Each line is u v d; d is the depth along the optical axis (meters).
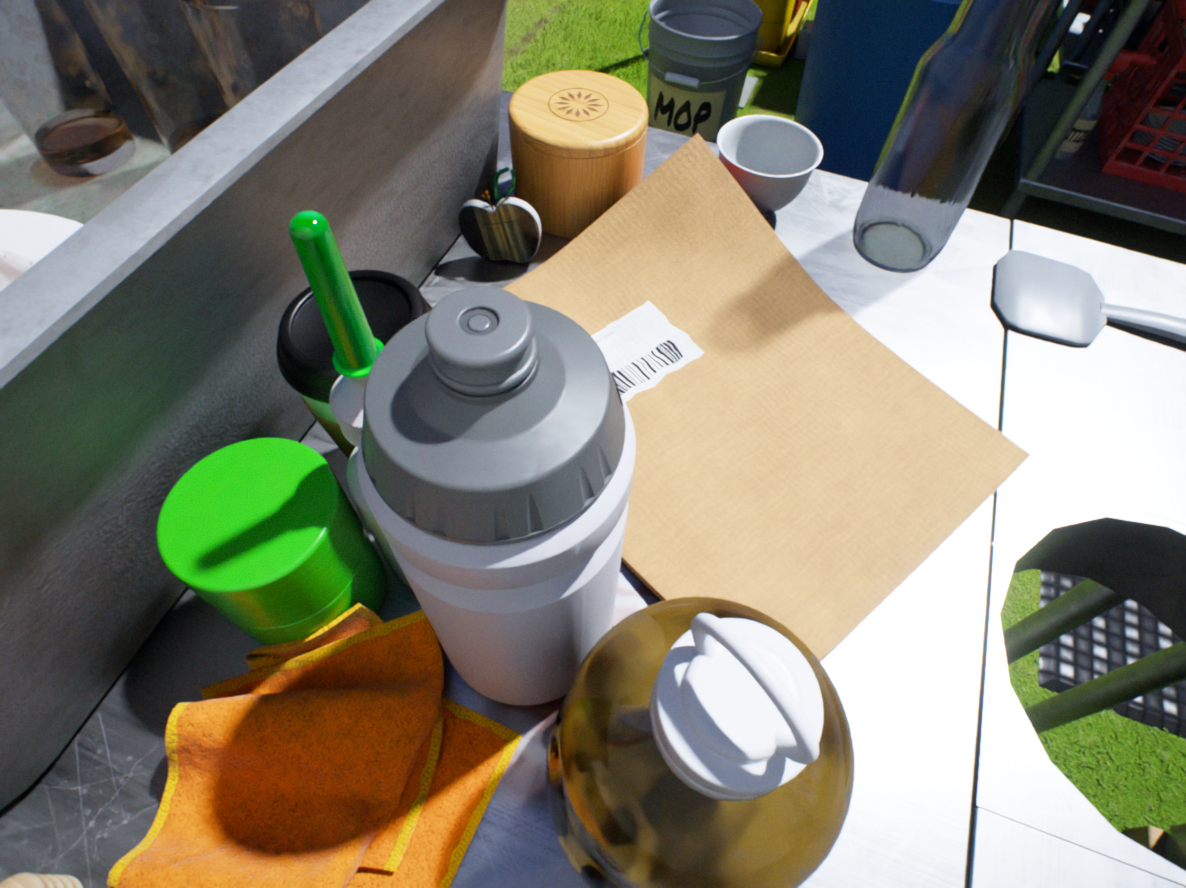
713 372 0.398
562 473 0.152
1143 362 0.423
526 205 0.413
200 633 0.305
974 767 0.289
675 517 0.343
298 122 0.235
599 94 0.439
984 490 0.360
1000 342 0.427
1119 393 0.408
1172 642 1.247
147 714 0.285
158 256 0.225
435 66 0.344
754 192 0.445
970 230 0.488
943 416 0.387
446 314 0.146
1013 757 0.290
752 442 0.371
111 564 0.259
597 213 0.449
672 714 0.162
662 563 0.327
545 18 2.489
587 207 0.443
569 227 0.456
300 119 0.235
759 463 0.364
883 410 0.387
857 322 0.421
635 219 0.430
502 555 0.162
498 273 0.443
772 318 0.419
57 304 0.180
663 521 0.342
